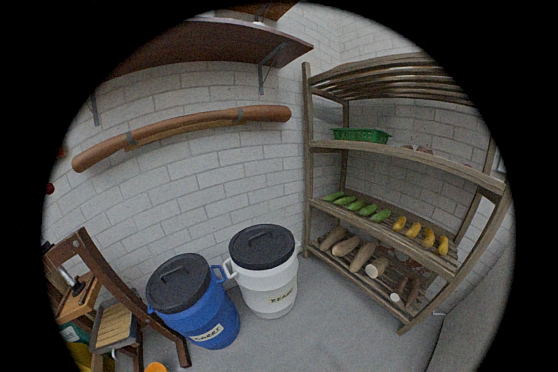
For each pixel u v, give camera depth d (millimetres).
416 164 531
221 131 491
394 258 833
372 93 451
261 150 632
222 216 689
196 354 563
